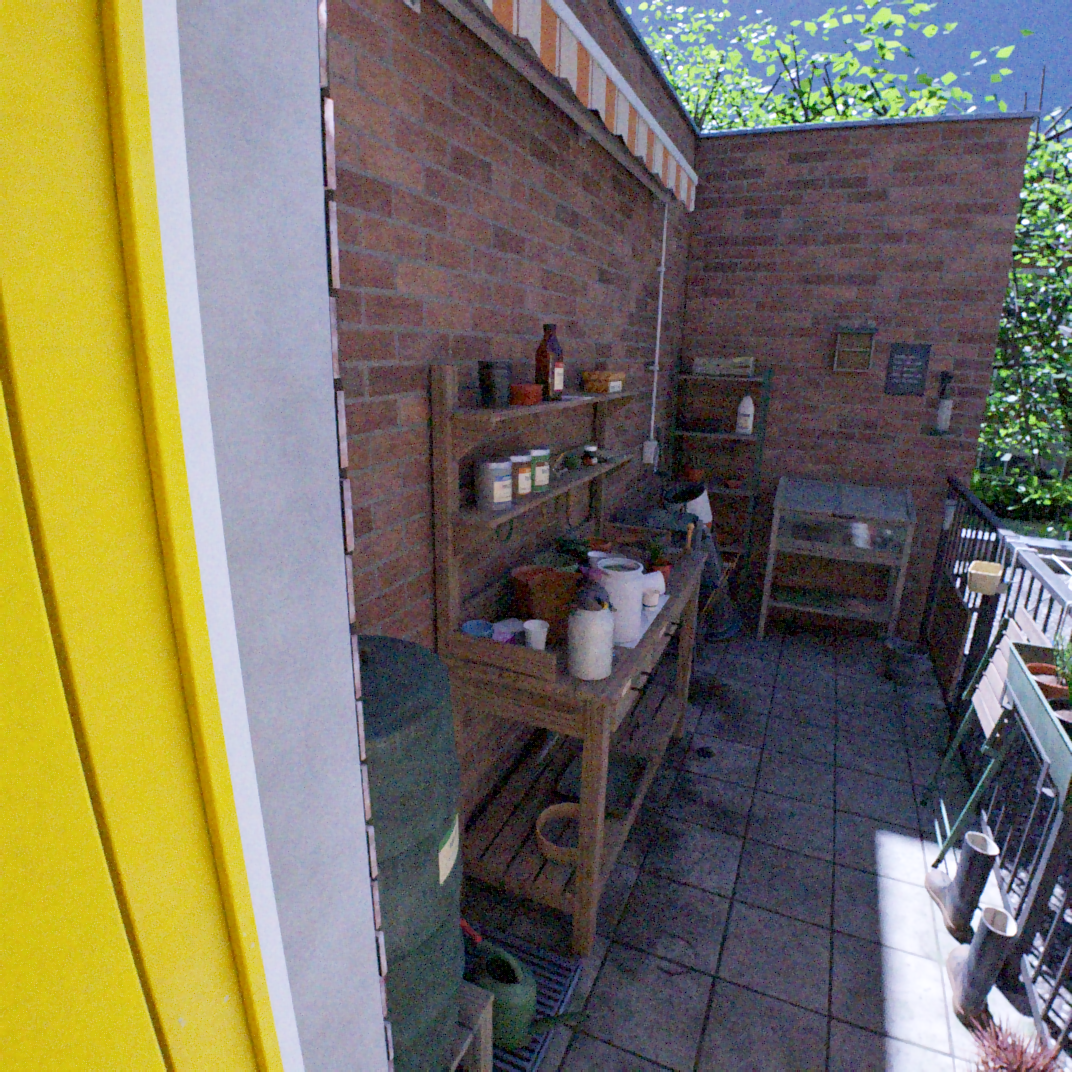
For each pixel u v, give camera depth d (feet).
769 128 11.593
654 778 8.607
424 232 4.801
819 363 12.381
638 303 10.097
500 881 6.166
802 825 7.718
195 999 1.363
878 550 11.463
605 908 6.514
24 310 0.900
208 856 1.359
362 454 4.502
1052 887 5.223
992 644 7.225
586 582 5.410
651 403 11.680
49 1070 0.846
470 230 5.365
